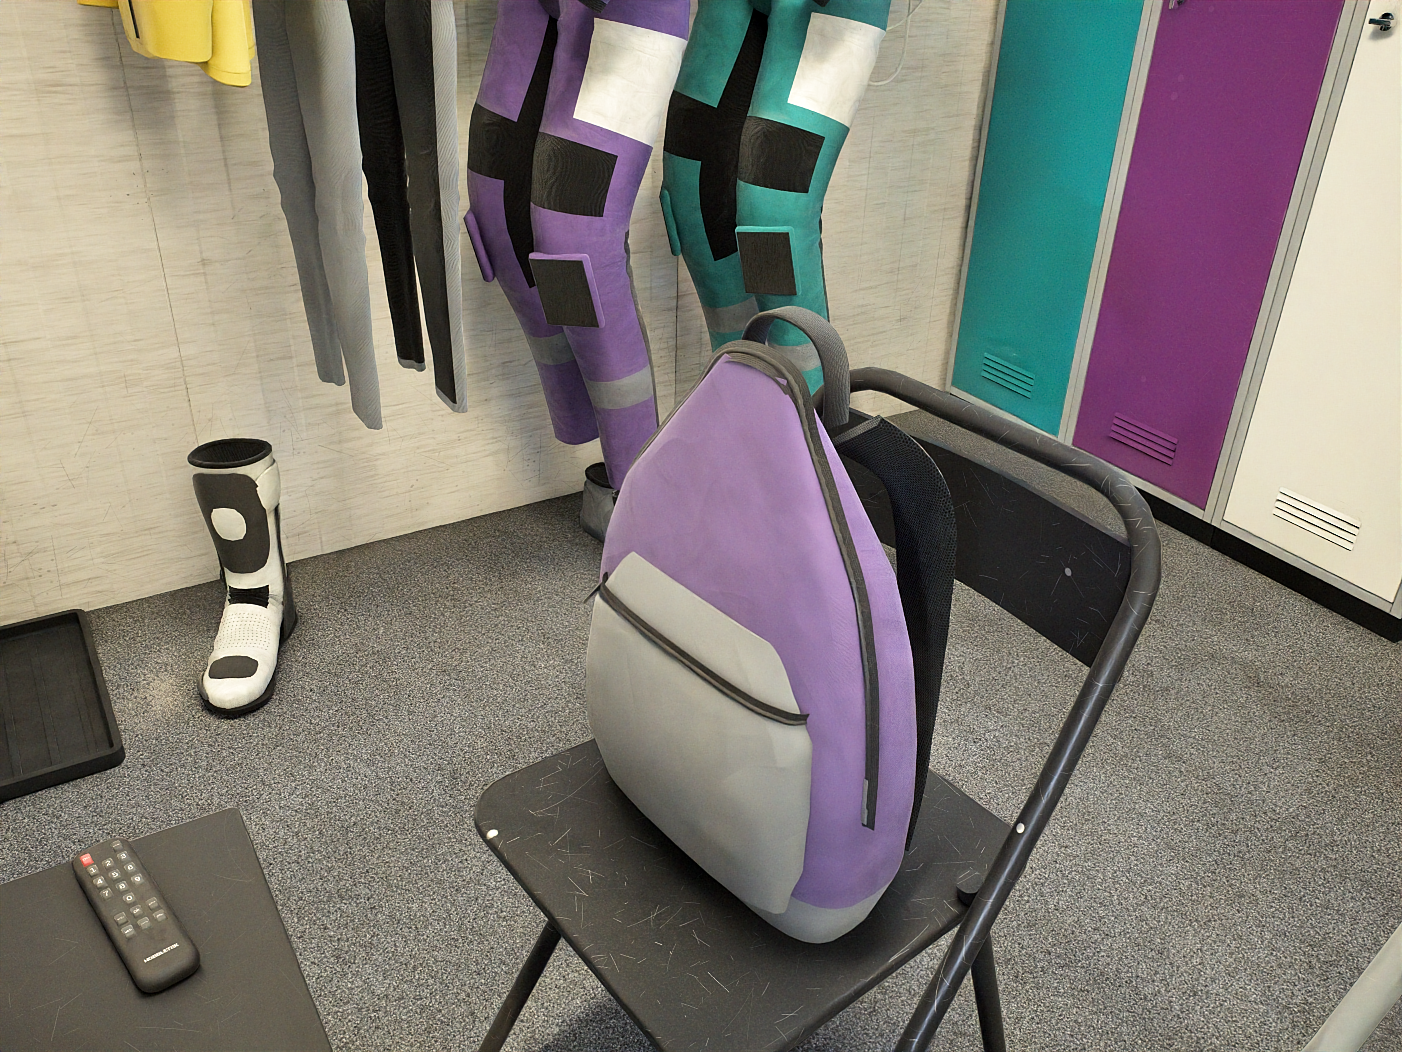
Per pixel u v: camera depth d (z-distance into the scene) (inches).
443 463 91.49
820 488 30.41
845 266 104.72
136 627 79.96
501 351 89.96
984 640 82.05
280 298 79.32
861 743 31.29
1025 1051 53.15
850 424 43.49
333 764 68.48
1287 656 81.59
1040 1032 54.06
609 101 62.94
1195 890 62.10
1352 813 67.77
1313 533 85.93
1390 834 66.35
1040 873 62.79
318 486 86.69
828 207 100.90
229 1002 34.26
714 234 81.55
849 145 99.21
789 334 78.49
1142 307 94.04
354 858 62.07
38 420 74.51
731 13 74.77
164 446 79.40
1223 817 67.10
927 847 39.36
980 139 104.55
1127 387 97.17
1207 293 88.74
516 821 39.78
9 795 64.79
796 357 79.65
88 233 71.45
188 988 34.63
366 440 87.21
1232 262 86.37
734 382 31.86
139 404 77.39
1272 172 82.12
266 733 70.71
